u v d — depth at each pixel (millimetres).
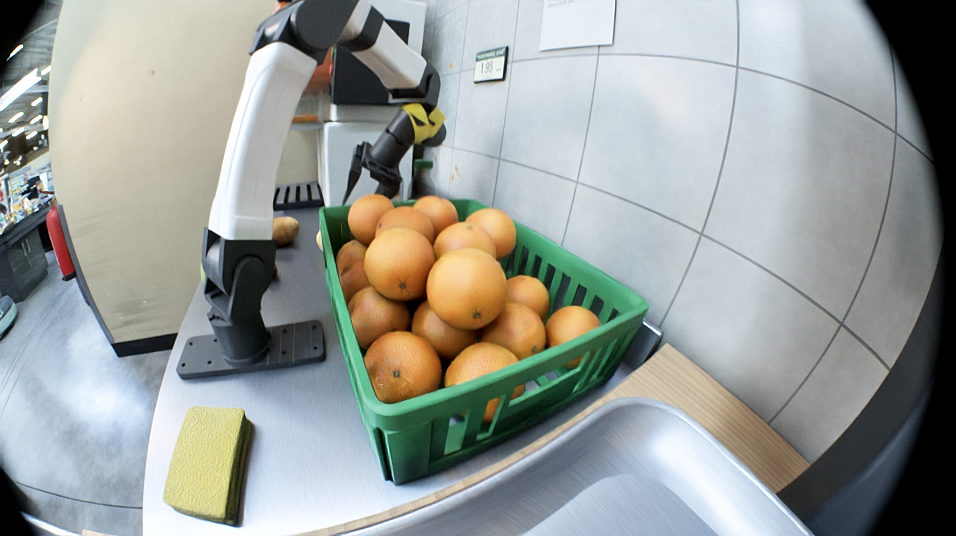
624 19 241
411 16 559
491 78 500
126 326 866
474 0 483
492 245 314
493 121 536
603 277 319
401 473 183
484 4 461
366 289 311
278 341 305
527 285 354
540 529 57
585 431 72
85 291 646
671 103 237
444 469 213
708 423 183
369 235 380
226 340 241
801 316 142
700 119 212
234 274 225
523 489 63
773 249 170
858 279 77
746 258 200
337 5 194
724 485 51
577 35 310
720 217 221
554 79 379
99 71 331
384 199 388
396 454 164
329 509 164
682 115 230
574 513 60
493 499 57
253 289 242
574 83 350
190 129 757
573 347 202
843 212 88
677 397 217
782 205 153
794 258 148
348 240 482
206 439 164
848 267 89
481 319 247
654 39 220
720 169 209
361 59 318
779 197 154
